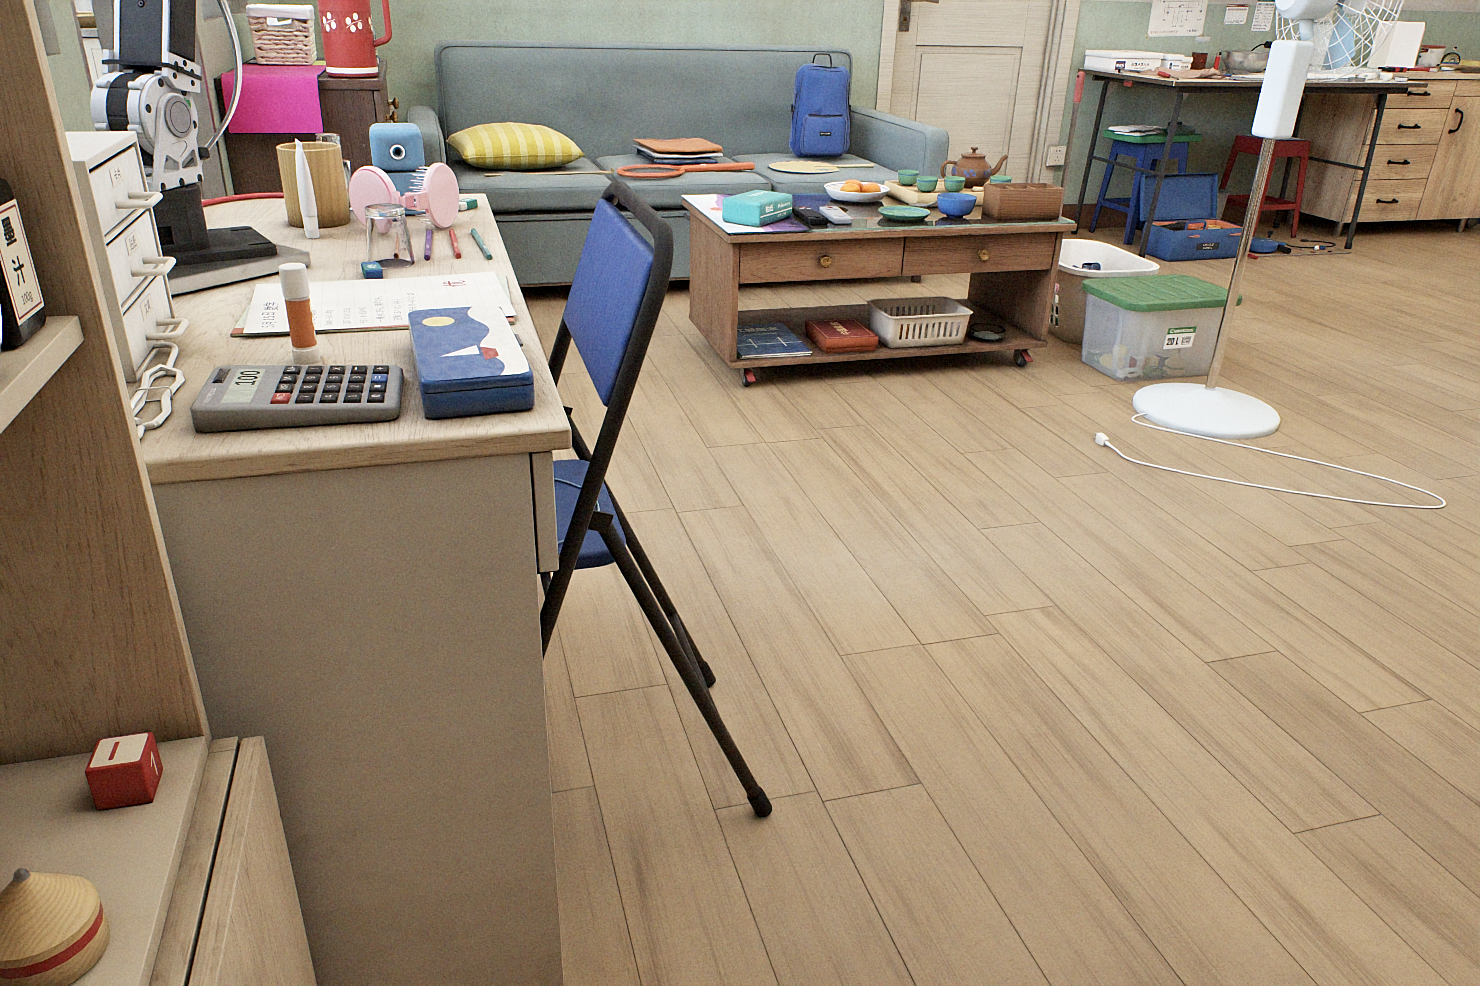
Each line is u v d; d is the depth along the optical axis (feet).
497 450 2.579
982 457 8.402
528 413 2.677
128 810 2.290
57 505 2.198
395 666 2.773
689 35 13.977
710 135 13.934
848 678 5.649
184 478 2.396
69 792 2.335
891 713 5.386
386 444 2.496
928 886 4.348
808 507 7.503
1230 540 7.224
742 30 14.137
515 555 2.731
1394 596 6.599
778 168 12.690
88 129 4.904
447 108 12.960
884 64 14.832
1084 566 6.837
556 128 13.359
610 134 13.588
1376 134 15.248
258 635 2.626
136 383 2.793
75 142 2.804
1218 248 15.053
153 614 2.358
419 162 4.765
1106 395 9.801
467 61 12.770
